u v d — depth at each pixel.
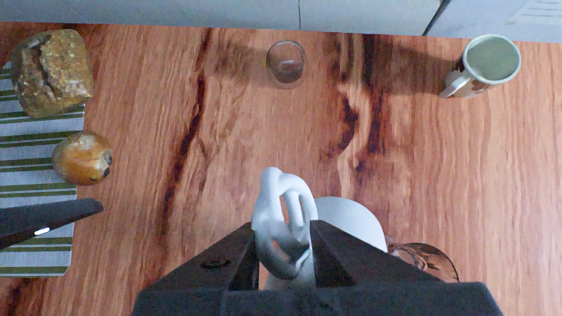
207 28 0.586
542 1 0.817
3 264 0.534
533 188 0.461
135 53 0.594
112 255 0.517
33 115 0.547
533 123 0.481
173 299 0.060
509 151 0.476
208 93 0.558
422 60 0.523
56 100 0.530
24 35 0.636
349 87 0.529
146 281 0.501
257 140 0.528
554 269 0.436
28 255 0.532
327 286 0.101
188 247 0.505
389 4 0.934
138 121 0.563
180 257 0.503
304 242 0.151
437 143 0.492
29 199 0.554
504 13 0.889
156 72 0.579
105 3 1.103
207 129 0.543
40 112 0.541
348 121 0.517
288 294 0.055
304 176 0.506
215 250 0.095
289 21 1.085
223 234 0.503
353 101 0.523
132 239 0.519
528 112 0.485
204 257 0.087
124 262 0.512
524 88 0.493
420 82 0.516
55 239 0.532
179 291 0.061
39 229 0.118
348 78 0.532
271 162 0.518
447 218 0.467
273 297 0.055
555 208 0.452
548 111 0.482
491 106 0.494
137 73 0.584
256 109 0.540
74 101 0.543
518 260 0.444
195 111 0.553
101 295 0.505
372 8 0.962
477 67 0.495
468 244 0.457
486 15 0.909
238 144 0.531
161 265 0.504
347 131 0.513
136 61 0.590
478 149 0.483
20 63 0.509
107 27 0.614
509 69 0.431
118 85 0.583
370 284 0.061
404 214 0.476
